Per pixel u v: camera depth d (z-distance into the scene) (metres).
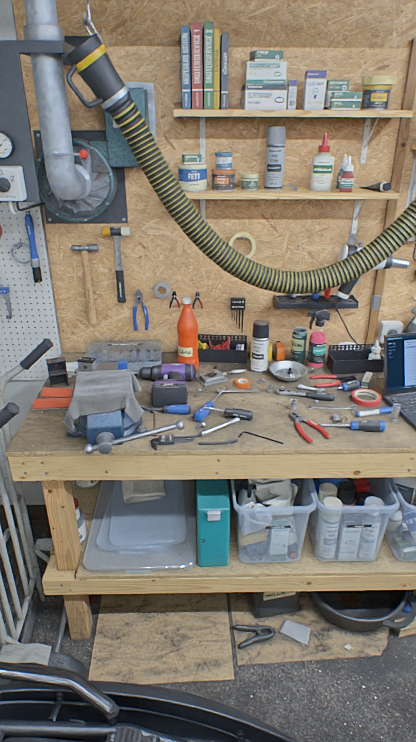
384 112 1.576
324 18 1.600
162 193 1.529
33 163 1.445
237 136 1.749
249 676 1.828
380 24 1.610
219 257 1.618
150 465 1.525
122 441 1.341
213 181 1.706
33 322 2.022
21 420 2.253
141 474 1.540
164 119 1.720
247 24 1.603
